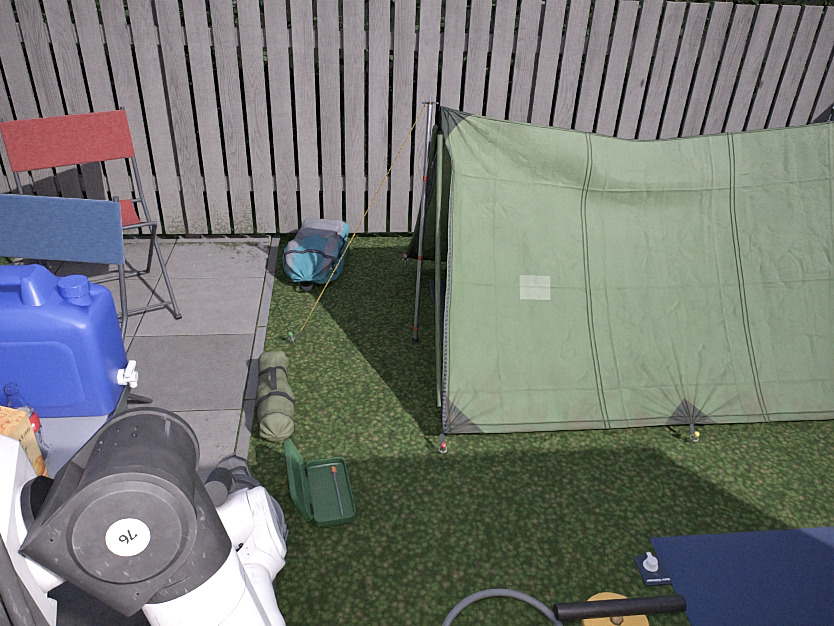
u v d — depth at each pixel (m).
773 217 2.643
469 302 2.440
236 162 3.406
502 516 2.098
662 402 2.459
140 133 3.281
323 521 2.016
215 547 0.586
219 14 3.043
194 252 3.515
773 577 1.936
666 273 2.629
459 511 2.108
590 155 2.551
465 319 2.424
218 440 2.333
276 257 3.504
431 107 2.374
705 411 2.455
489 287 2.474
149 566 0.505
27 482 0.559
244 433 2.367
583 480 2.243
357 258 3.533
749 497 2.209
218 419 2.425
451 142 2.414
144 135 3.289
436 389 2.375
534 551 1.990
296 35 3.125
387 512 2.093
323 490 2.154
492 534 2.037
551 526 2.073
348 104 3.313
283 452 2.297
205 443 2.318
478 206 2.478
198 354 2.756
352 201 3.581
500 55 3.267
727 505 2.175
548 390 2.447
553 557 1.975
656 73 3.395
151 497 0.495
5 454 0.567
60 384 1.322
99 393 1.348
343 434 2.385
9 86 3.108
